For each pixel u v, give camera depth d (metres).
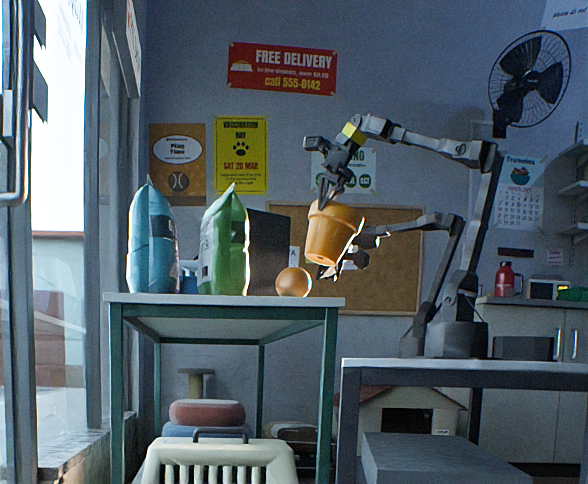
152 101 3.092
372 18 3.044
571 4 3.058
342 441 1.098
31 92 1.174
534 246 3.245
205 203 3.176
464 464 1.314
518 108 2.907
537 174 3.181
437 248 3.238
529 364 1.008
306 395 3.343
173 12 3.021
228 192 1.441
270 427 3.071
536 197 3.201
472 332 1.183
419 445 1.637
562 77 2.852
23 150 1.007
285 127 3.127
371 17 3.043
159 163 3.140
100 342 2.113
